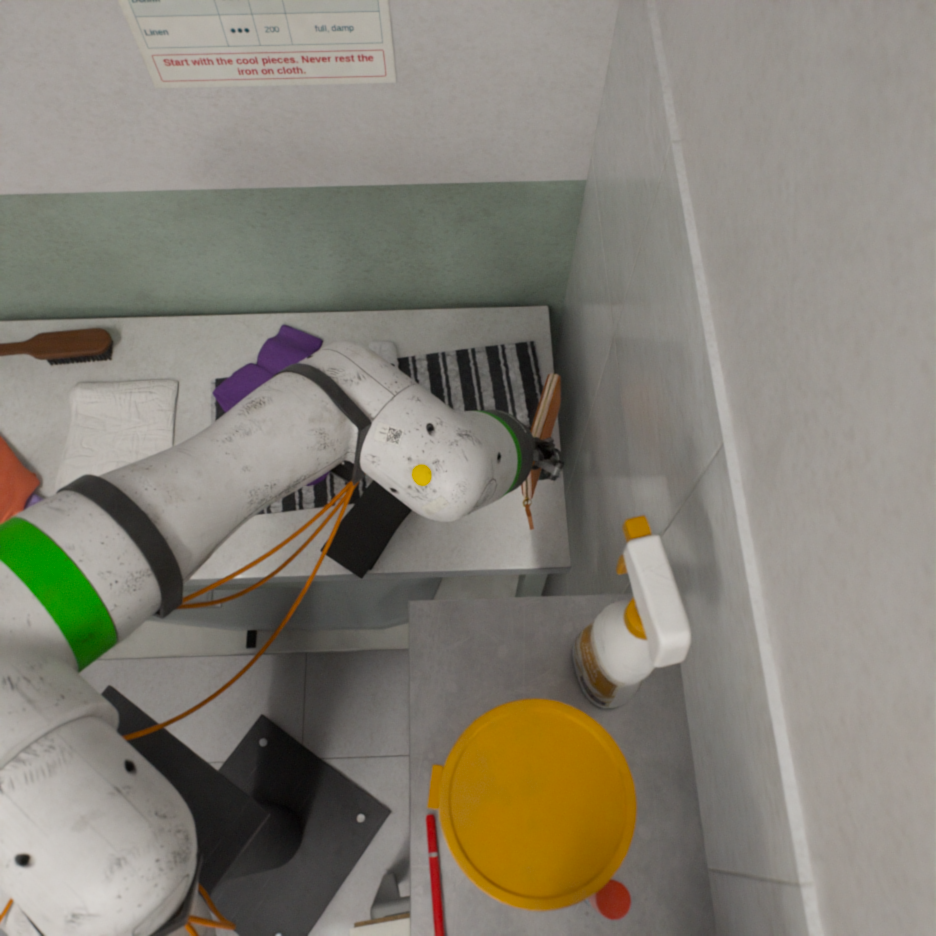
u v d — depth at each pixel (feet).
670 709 2.338
